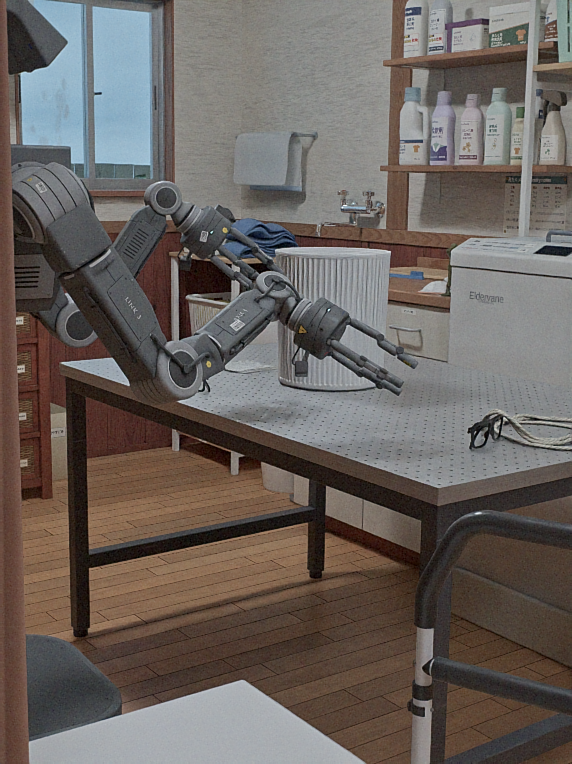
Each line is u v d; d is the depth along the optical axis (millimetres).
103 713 1935
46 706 1956
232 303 1971
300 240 4615
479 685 1375
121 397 2547
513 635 2884
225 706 1178
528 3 3315
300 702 2544
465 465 1834
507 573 2915
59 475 4357
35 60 1821
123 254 2253
